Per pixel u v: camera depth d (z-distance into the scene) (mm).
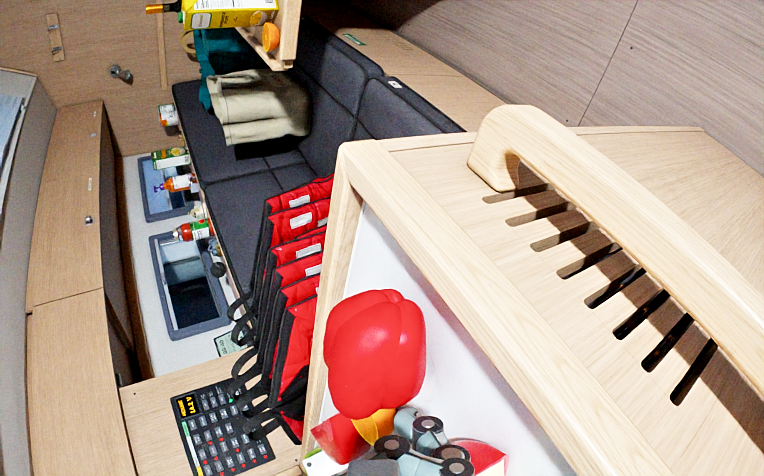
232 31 1500
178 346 1429
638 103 847
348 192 290
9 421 683
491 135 264
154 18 1736
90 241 1176
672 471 144
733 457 153
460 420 264
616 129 482
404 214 233
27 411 770
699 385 185
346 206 299
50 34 1455
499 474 225
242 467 838
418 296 273
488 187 281
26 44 1414
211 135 1682
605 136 444
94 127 1657
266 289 683
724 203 411
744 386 191
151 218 1838
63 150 1486
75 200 1291
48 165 1412
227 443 870
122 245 1684
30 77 1512
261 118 1340
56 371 845
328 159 1377
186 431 862
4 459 606
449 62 1369
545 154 230
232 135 1316
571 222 274
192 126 1722
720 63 646
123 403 865
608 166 209
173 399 910
